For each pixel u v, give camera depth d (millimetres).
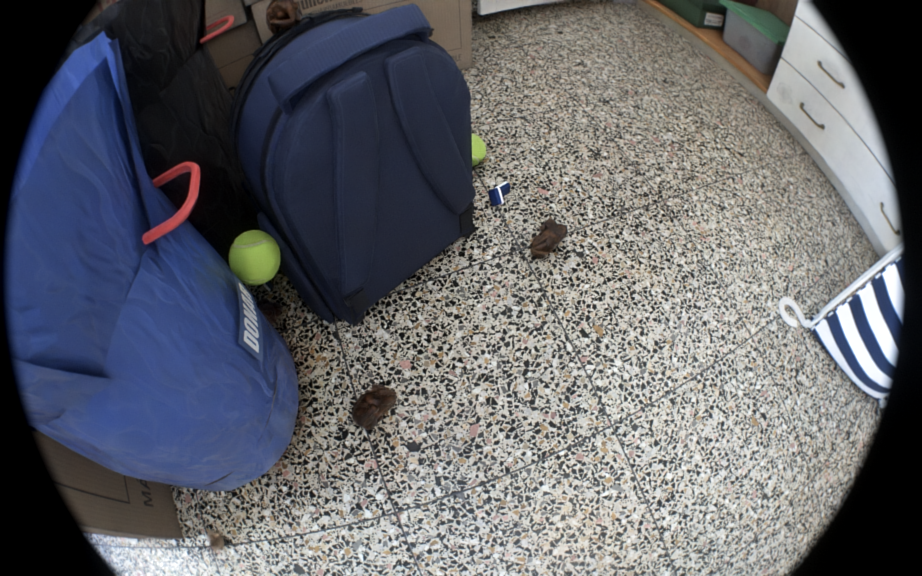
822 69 608
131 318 223
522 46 1087
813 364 549
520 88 963
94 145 150
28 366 117
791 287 640
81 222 153
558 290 669
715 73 1057
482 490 515
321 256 485
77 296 159
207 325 312
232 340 352
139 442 245
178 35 357
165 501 463
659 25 1236
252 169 406
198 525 471
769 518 421
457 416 573
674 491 484
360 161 409
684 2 1083
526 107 919
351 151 391
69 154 130
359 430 566
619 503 487
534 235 727
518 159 826
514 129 876
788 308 617
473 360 616
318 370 616
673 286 660
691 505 467
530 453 539
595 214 746
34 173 103
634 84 982
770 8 999
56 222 129
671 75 1023
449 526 490
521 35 1129
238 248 433
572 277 680
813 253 679
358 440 558
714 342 600
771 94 879
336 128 364
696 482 485
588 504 492
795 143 884
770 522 416
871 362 418
